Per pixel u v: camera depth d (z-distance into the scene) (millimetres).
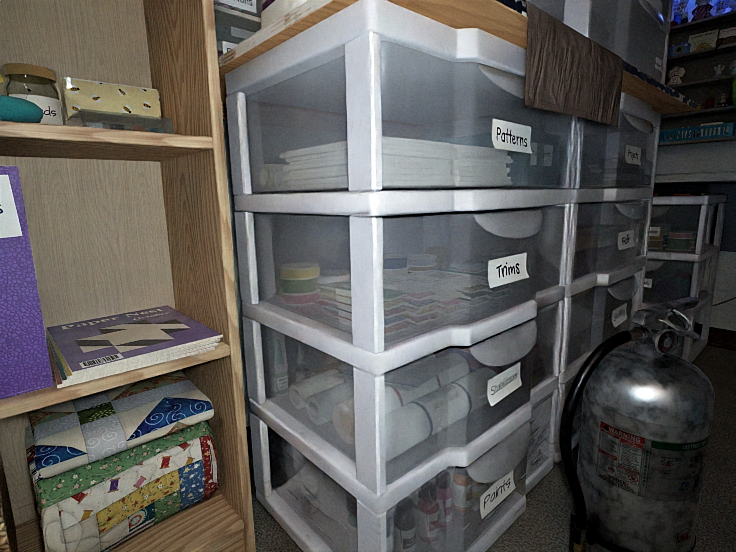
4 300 513
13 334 523
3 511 552
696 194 1389
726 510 880
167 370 635
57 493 605
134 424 653
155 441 716
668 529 629
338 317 638
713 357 1677
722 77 1600
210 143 637
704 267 1785
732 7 1574
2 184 499
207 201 688
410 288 626
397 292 599
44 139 510
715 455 1062
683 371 625
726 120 1666
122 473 668
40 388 548
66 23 724
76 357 605
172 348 641
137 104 749
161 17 735
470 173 650
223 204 660
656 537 633
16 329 525
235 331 700
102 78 768
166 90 765
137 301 853
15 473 752
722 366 1591
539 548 795
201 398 725
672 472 612
